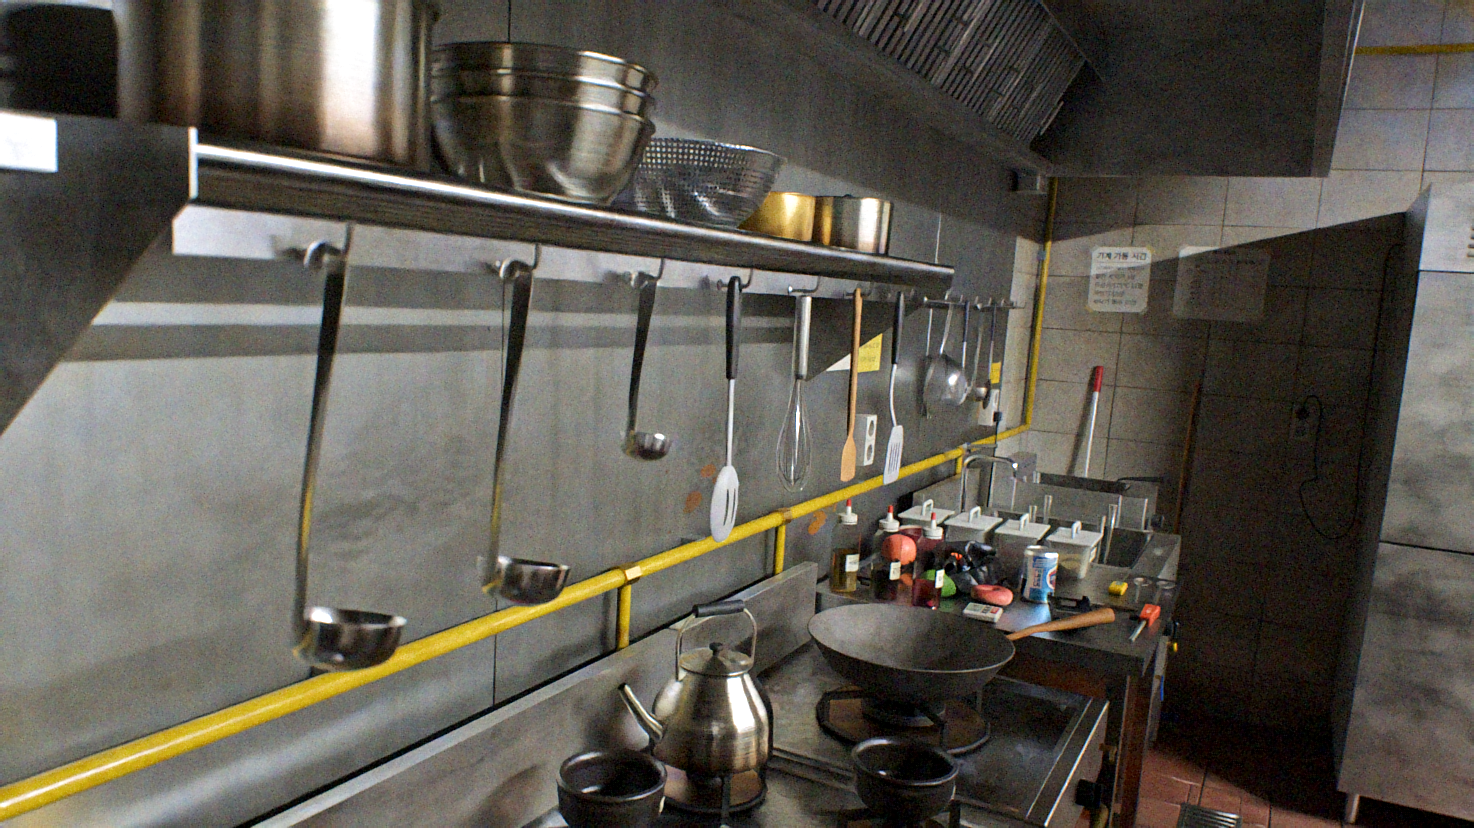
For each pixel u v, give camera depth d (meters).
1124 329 3.955
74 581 0.911
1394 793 2.990
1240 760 3.572
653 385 1.708
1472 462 2.812
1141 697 2.570
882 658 1.961
